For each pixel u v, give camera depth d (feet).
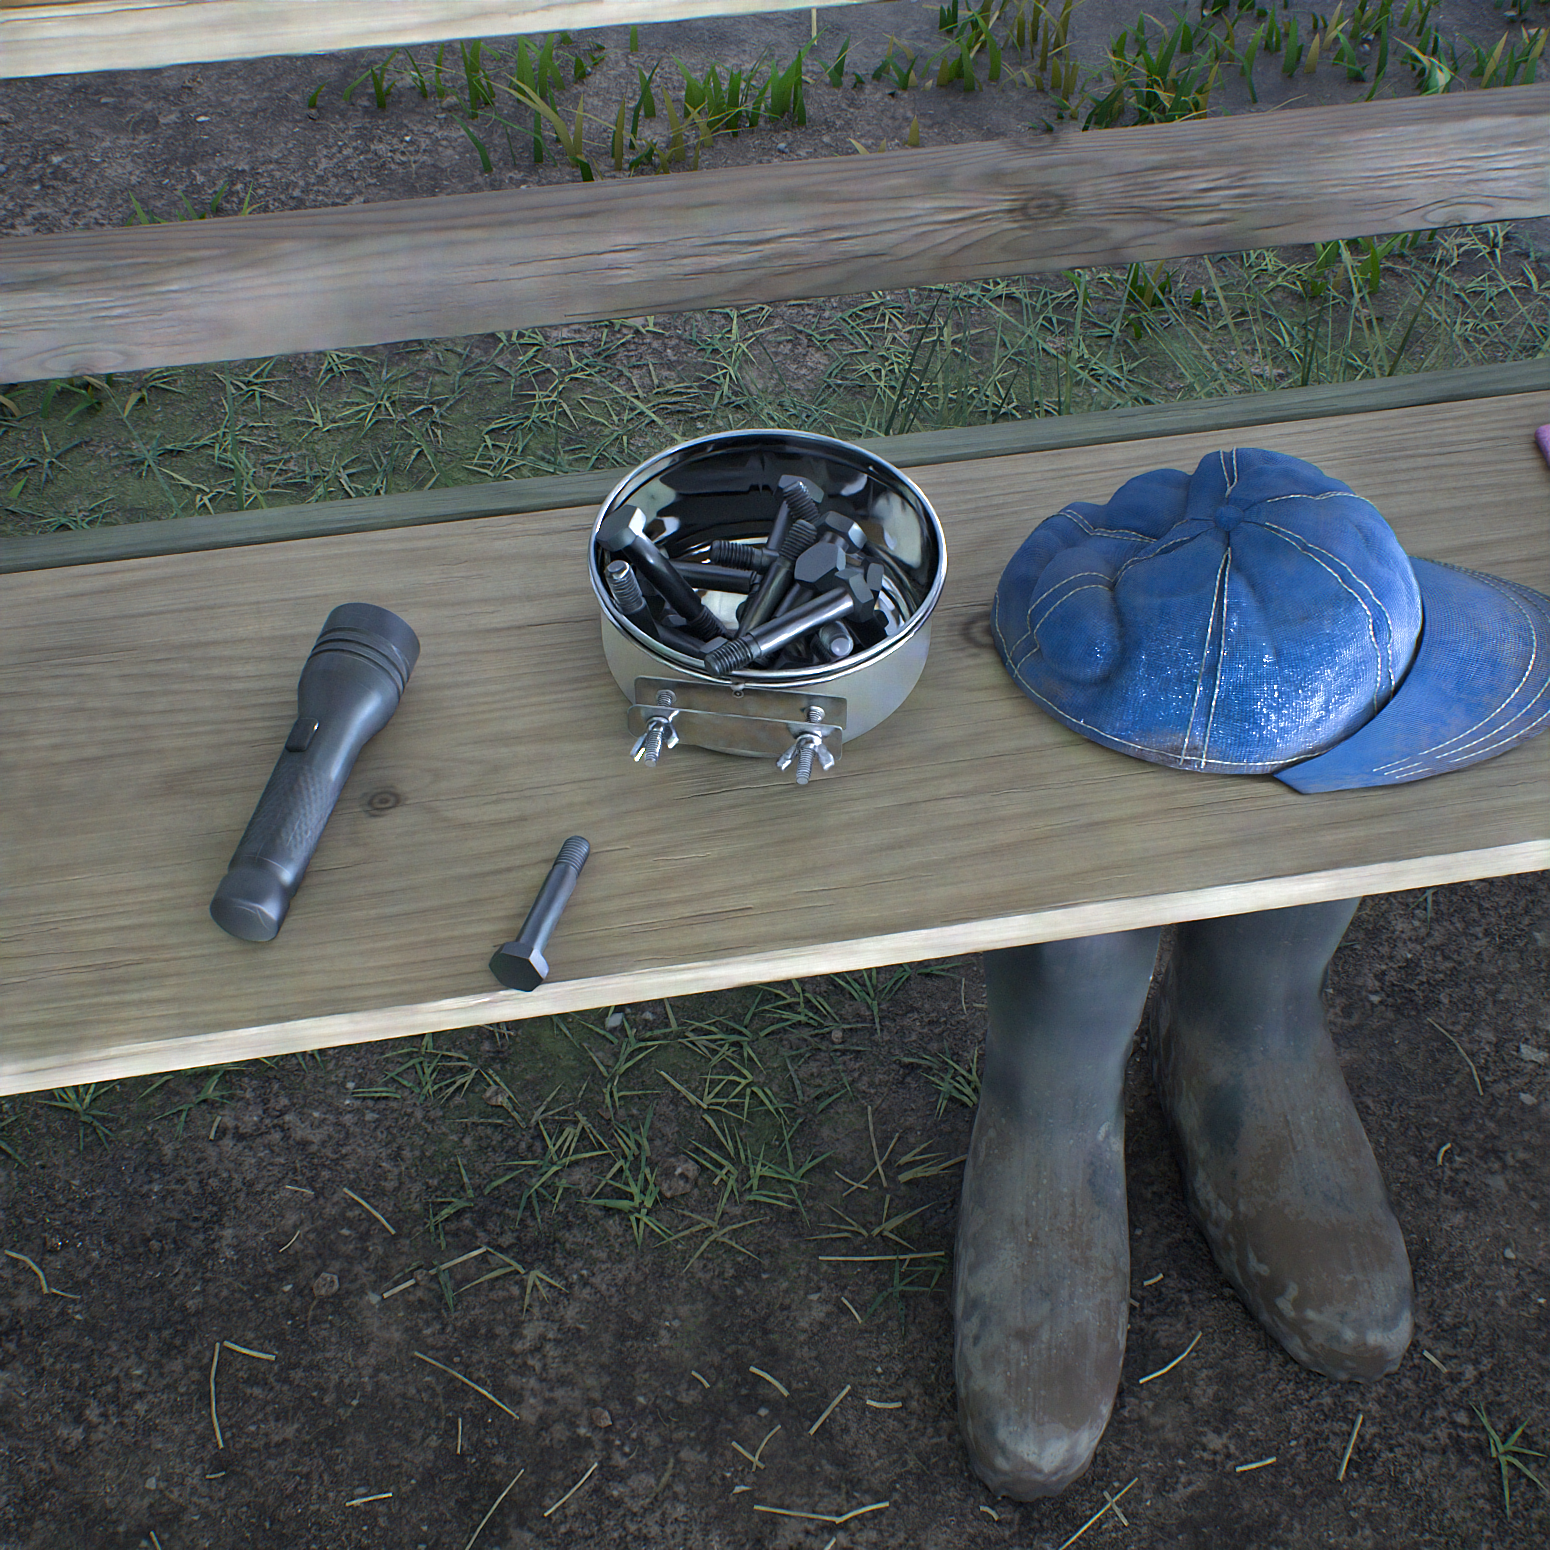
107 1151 5.041
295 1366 4.728
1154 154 5.225
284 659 3.764
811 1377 4.731
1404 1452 4.648
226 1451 4.614
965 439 4.119
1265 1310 4.757
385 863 3.505
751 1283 4.860
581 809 3.576
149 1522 4.523
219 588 3.862
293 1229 4.922
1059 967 4.182
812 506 3.709
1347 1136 4.753
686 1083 5.165
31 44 2.311
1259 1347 4.787
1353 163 5.336
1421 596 3.741
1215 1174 4.810
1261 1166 4.726
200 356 5.135
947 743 3.671
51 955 3.390
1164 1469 4.618
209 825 3.546
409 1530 4.518
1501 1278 4.896
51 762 3.620
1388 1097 5.174
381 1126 5.087
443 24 2.374
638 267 5.177
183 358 5.130
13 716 3.678
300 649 3.778
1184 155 5.235
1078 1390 4.488
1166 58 7.452
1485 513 4.018
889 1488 4.585
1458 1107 5.160
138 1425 4.646
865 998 5.310
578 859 3.474
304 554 3.915
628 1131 5.075
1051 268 5.389
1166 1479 4.605
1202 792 3.615
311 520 3.966
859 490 3.813
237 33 2.341
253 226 5.010
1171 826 3.572
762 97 7.343
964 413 5.739
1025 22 7.881
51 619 3.812
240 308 5.065
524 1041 5.227
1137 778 3.631
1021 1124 4.601
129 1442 4.623
